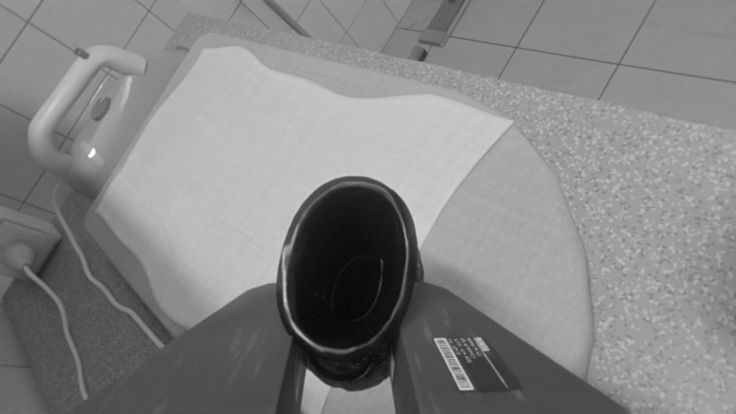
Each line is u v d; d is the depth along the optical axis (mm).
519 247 314
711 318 310
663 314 324
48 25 1150
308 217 110
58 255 808
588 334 276
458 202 351
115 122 729
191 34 856
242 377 86
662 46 1330
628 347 328
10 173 1205
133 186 605
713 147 346
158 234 537
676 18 1340
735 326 302
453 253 338
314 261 122
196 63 640
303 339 102
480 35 1690
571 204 385
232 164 513
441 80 506
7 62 1122
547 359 93
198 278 472
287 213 440
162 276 504
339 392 344
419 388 83
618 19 1431
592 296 351
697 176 345
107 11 1222
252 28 751
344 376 139
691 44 1291
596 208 373
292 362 101
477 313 114
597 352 336
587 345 275
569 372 89
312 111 476
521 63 1555
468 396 81
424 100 401
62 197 1307
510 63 1578
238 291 436
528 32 1586
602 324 341
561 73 1464
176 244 513
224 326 106
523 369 90
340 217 123
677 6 1351
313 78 496
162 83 768
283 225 437
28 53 1143
